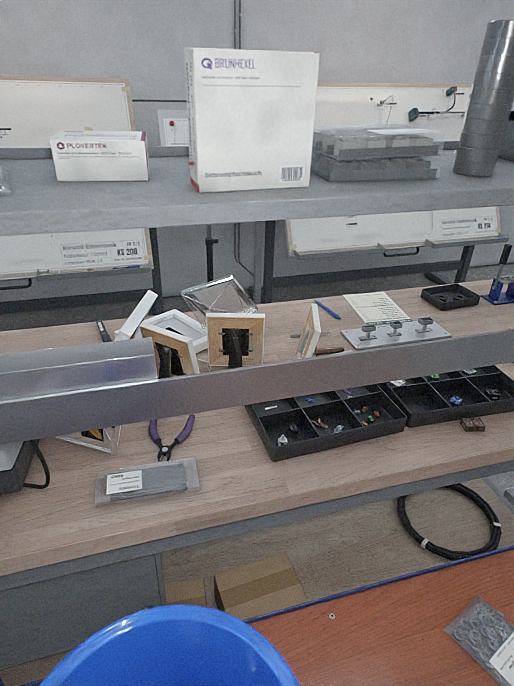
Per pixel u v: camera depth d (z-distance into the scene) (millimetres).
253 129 570
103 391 663
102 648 481
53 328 1335
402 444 974
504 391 1136
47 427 668
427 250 3971
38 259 2435
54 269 2455
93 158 606
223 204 553
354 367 775
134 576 985
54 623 988
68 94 2460
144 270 2492
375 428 969
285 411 997
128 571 972
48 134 2438
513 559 871
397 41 3066
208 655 528
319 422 1009
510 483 2062
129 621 496
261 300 3408
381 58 3091
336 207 595
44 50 2583
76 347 672
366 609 783
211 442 962
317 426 1009
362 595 803
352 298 1556
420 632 756
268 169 600
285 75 552
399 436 994
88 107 2486
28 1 2466
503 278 1533
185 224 552
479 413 1049
